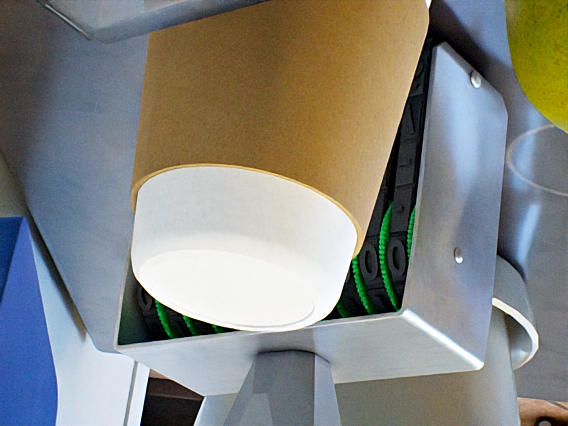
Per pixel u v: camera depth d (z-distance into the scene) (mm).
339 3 324
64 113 500
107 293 644
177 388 3373
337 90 319
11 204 575
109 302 653
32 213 579
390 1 332
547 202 512
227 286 323
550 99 323
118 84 477
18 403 113
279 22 320
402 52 336
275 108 314
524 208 518
